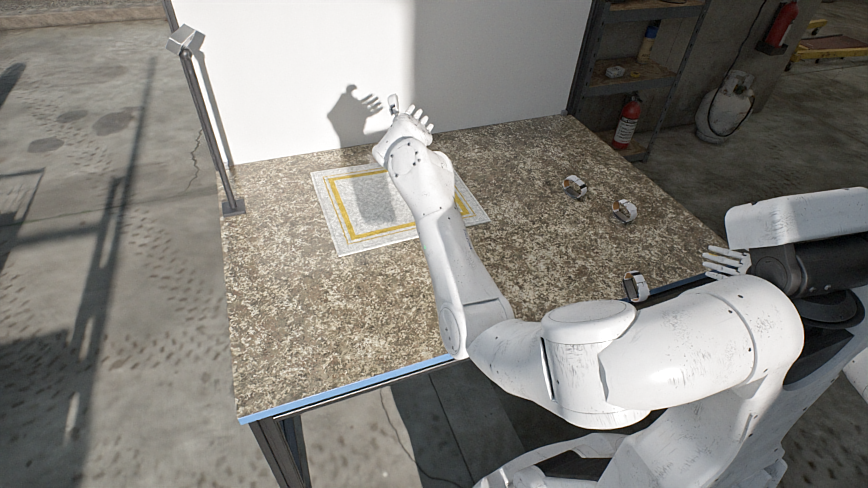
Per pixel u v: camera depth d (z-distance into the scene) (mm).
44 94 3321
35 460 1488
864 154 3269
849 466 1606
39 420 1585
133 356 1789
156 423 1601
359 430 1622
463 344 656
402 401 1711
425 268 1176
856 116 3732
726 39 3036
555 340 445
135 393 1678
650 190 1481
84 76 3565
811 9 3142
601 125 3130
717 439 576
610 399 421
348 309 1067
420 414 1677
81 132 2964
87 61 3771
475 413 1690
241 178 1420
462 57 1525
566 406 452
